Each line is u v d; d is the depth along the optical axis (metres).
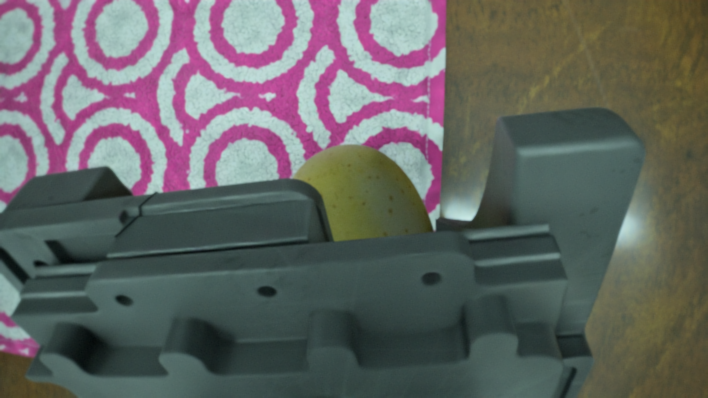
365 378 0.057
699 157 0.222
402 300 0.055
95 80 0.248
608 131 0.062
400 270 0.051
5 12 0.252
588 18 0.224
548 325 0.058
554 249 0.055
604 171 0.064
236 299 0.055
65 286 0.063
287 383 0.059
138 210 0.064
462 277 0.052
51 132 0.252
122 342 0.064
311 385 0.059
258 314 0.057
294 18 0.235
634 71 0.223
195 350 0.055
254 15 0.237
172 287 0.054
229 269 0.052
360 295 0.054
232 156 0.242
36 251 0.068
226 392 0.061
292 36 0.236
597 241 0.074
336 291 0.054
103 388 0.063
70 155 0.251
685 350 0.226
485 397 0.061
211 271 0.052
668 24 0.220
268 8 0.236
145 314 0.058
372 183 0.159
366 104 0.234
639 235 0.227
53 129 0.252
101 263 0.056
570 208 0.069
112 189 0.078
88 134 0.250
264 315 0.058
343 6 0.232
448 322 0.058
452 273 0.051
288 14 0.235
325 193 0.159
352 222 0.156
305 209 0.060
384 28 0.231
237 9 0.238
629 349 0.230
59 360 0.057
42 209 0.067
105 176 0.076
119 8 0.245
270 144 0.239
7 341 0.263
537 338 0.056
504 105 0.231
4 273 0.072
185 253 0.058
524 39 0.228
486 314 0.052
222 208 0.064
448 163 0.235
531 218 0.070
